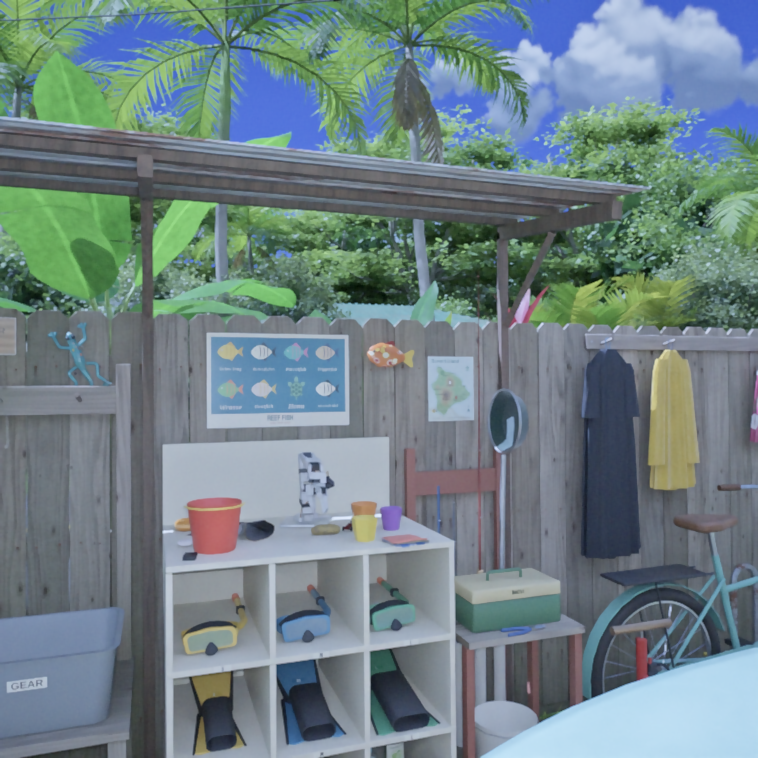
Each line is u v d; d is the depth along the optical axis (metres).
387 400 2.818
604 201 2.293
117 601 2.399
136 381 2.500
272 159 1.927
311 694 2.218
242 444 2.590
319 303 13.671
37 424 2.391
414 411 2.858
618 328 3.201
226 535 2.042
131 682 2.221
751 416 3.459
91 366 2.450
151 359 2.458
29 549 2.376
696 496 3.335
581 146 34.864
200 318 2.578
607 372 3.076
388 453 2.783
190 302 3.933
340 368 2.751
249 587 2.404
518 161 35.093
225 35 13.562
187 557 1.954
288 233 40.728
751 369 3.464
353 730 2.150
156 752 2.501
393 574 2.686
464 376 2.931
